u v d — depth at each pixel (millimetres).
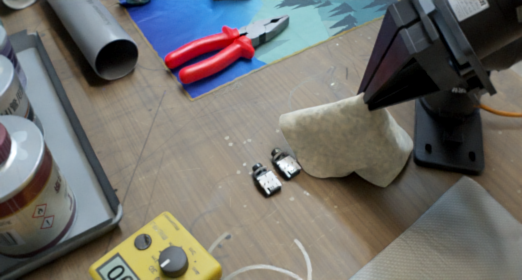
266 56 598
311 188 463
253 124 523
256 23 617
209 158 492
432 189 458
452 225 425
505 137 500
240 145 503
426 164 472
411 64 371
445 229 422
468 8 325
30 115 473
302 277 401
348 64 586
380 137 420
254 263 411
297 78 571
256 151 497
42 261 394
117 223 422
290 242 424
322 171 467
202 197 459
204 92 557
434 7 335
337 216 441
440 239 416
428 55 339
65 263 412
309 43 614
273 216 443
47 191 383
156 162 490
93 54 540
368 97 401
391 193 456
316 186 465
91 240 427
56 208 400
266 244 423
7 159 363
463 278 390
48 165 383
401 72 377
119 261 387
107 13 589
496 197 447
